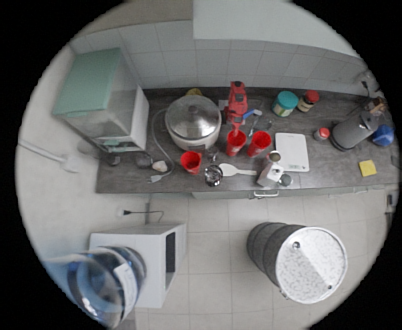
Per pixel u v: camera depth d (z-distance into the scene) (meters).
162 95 0.956
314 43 0.342
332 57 0.683
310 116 0.941
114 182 0.827
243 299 1.445
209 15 0.293
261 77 0.845
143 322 1.369
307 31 0.313
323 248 0.914
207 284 1.482
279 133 0.887
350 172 0.851
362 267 1.494
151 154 0.868
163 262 0.728
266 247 1.097
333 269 0.878
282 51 0.683
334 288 0.835
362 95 0.926
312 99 0.831
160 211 1.660
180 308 1.418
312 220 1.643
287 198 1.704
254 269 1.521
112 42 0.608
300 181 0.836
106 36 0.575
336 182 0.835
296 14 0.275
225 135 0.901
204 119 0.712
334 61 0.704
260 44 0.654
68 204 0.639
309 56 0.696
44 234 0.496
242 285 1.481
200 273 1.509
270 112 0.943
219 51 0.692
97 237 0.698
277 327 1.359
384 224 1.615
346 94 0.925
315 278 0.868
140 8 0.488
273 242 1.045
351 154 0.880
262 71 0.805
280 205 1.685
